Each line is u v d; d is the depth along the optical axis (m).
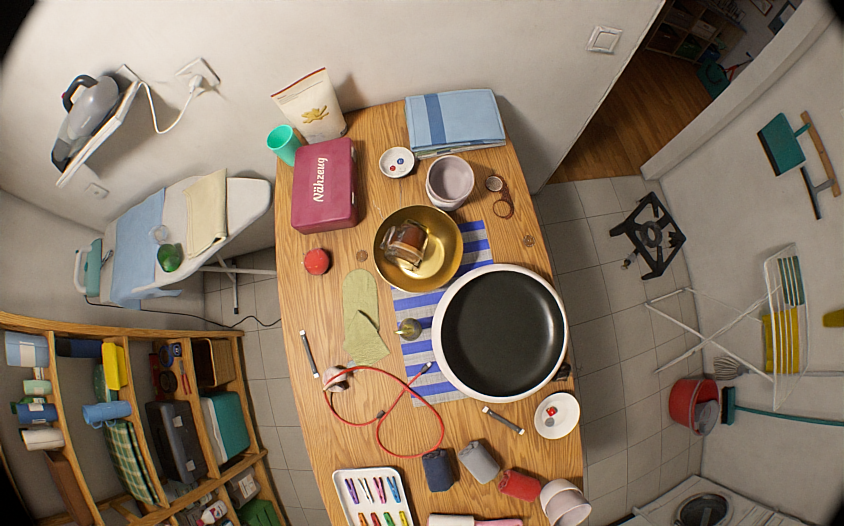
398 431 0.546
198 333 1.094
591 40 0.526
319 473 0.525
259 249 1.576
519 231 0.626
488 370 0.558
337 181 0.598
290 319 0.602
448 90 0.709
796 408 0.469
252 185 0.679
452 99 0.642
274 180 0.944
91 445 0.406
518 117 0.872
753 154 0.759
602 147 1.662
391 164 0.661
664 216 1.395
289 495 1.268
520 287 0.588
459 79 0.672
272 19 0.371
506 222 0.631
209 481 0.822
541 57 0.606
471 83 0.692
